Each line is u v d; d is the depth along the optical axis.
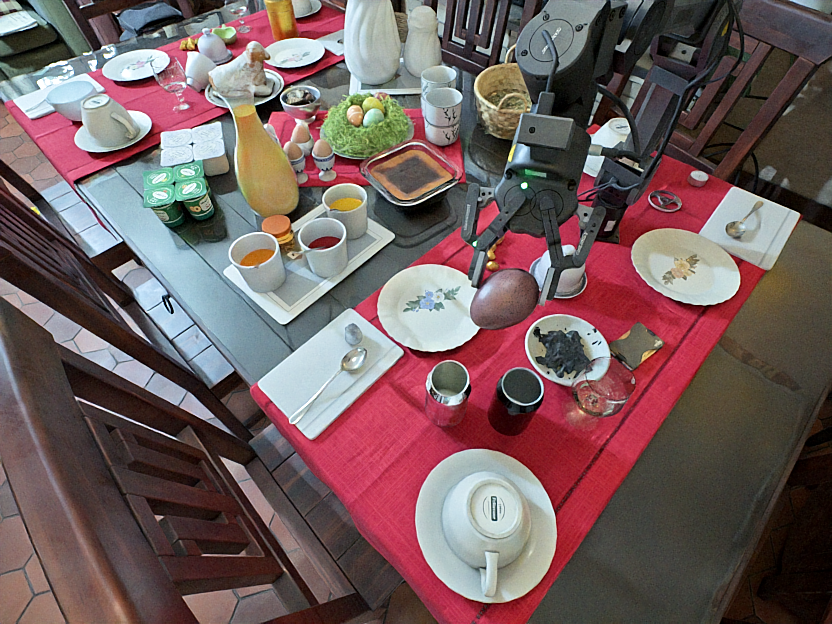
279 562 0.586
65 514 0.327
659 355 0.735
